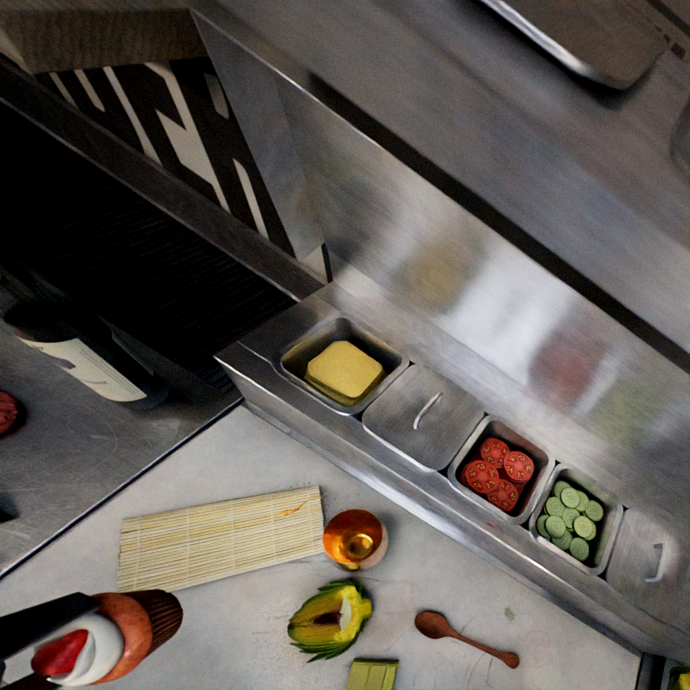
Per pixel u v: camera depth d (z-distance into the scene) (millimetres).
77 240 544
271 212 520
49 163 578
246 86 301
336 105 257
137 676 372
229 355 450
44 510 407
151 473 449
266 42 254
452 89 98
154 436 477
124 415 474
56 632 220
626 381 405
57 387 460
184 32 269
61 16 219
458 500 484
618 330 350
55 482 421
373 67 103
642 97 153
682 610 546
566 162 99
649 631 510
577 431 564
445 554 544
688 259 103
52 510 410
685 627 536
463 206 265
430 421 511
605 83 122
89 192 580
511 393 568
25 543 390
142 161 550
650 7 217
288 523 476
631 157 117
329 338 542
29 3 210
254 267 636
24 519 398
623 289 120
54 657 223
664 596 536
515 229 274
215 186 534
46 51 221
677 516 619
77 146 602
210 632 408
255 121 323
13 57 218
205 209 570
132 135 532
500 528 489
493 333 462
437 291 449
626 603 515
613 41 142
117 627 244
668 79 187
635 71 135
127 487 444
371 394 497
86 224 559
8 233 512
